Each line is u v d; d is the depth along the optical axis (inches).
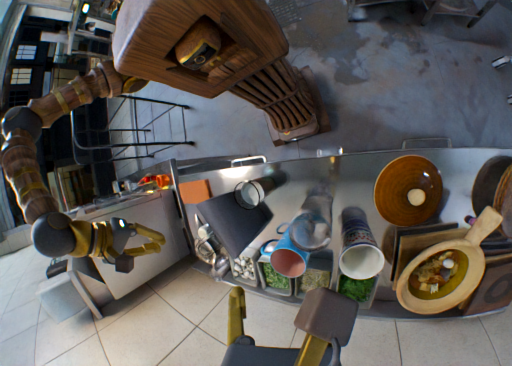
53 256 4.51
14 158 3.96
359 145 37.11
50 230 4.41
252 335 13.84
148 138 94.75
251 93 21.85
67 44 19.37
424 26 15.41
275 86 21.05
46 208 4.87
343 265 11.08
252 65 14.13
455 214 7.61
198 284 23.84
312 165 14.50
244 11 7.13
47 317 10.42
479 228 4.53
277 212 17.86
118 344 11.07
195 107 64.94
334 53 32.61
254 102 26.56
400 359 6.21
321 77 36.99
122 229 8.45
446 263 6.63
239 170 19.20
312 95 35.92
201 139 67.54
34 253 31.74
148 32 6.59
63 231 5.06
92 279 16.52
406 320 9.18
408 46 20.87
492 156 4.49
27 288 14.19
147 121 91.35
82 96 8.75
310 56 36.34
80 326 11.72
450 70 16.26
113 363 8.42
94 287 16.46
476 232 4.74
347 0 19.46
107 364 8.02
